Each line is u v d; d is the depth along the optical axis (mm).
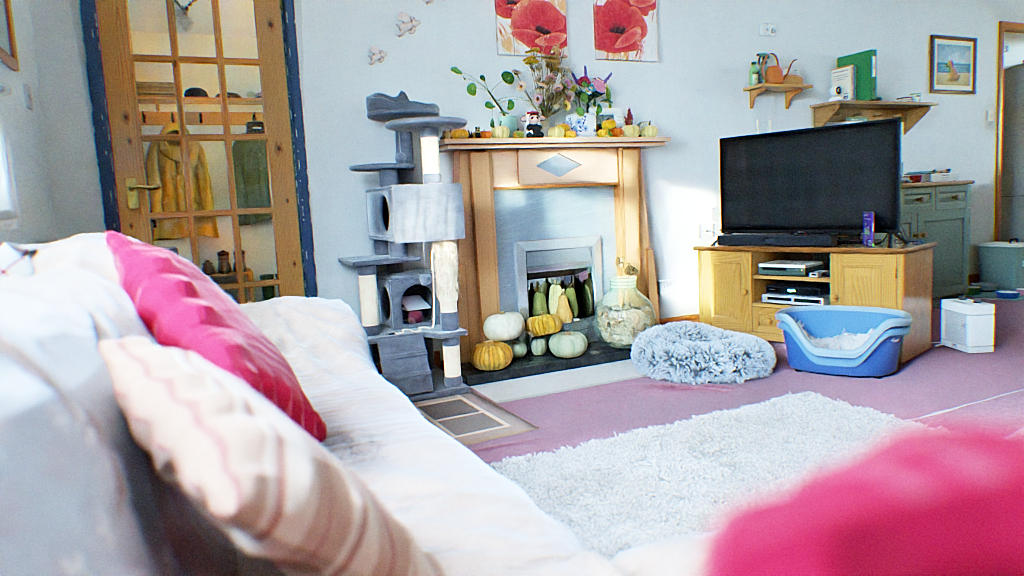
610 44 3848
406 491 1047
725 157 3974
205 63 3043
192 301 1070
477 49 3559
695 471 2067
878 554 131
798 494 146
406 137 3296
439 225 2983
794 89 4376
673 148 4127
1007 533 137
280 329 1982
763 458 2110
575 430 2546
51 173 2822
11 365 487
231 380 717
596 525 1749
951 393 2756
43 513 408
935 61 5047
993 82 5366
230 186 3112
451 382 3103
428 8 3434
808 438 2276
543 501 1897
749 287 3787
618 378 3253
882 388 2872
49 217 2722
